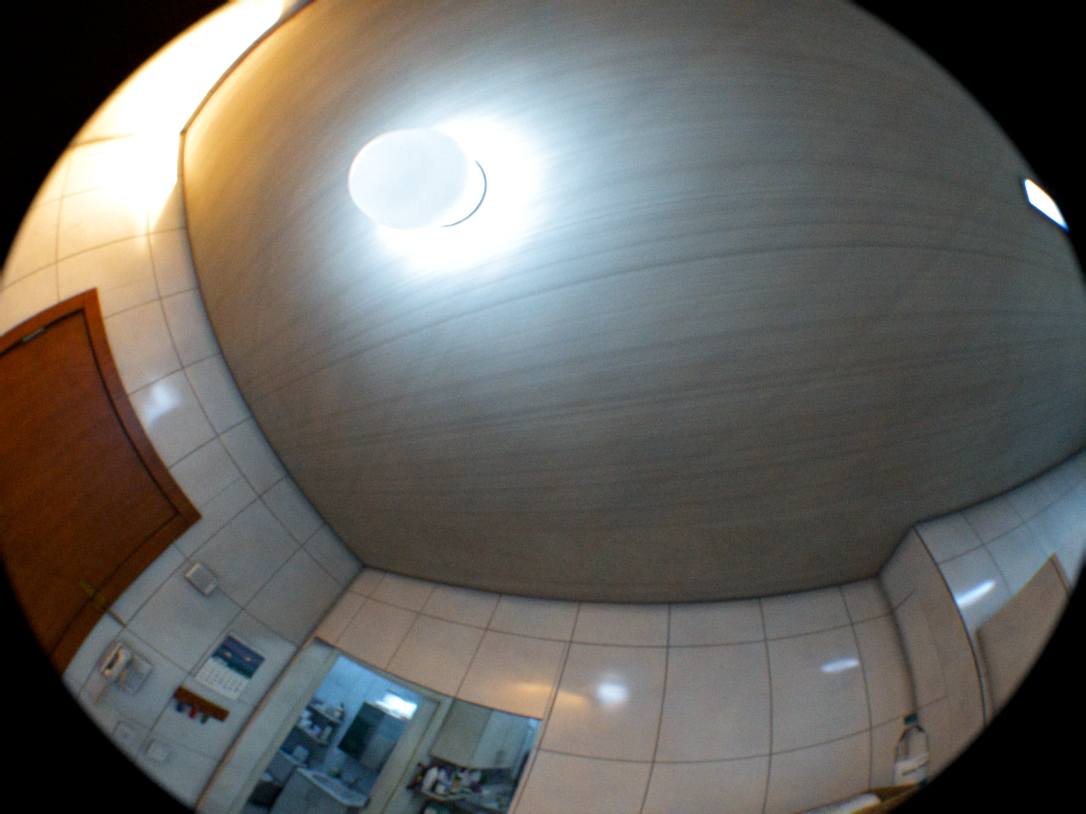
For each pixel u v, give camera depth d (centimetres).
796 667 51.5
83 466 28.8
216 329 76.4
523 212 43.0
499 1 15.9
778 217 33.2
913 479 45.4
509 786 165.9
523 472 71.2
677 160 33.0
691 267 41.6
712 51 18.2
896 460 45.2
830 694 38.0
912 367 35.7
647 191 37.0
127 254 36.1
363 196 30.0
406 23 19.3
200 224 54.6
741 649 64.8
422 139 26.2
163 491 56.4
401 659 83.7
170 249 52.7
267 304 64.7
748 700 48.7
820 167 25.7
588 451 63.9
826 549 62.5
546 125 33.8
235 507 82.0
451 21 19.9
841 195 27.0
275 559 92.0
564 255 45.5
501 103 32.3
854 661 42.9
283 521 100.2
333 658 97.1
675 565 77.2
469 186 35.0
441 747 119.6
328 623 100.0
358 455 84.7
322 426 82.9
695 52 19.3
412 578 123.1
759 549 67.5
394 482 86.5
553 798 33.7
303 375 74.1
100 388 36.4
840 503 54.6
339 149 39.8
